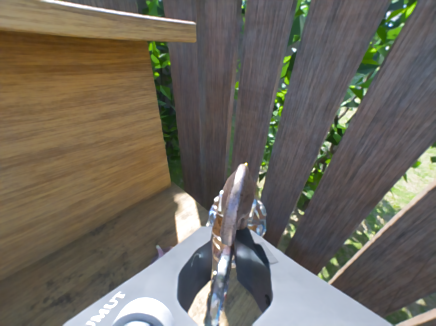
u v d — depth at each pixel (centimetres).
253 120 40.6
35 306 27.6
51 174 28.2
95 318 5.6
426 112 22.3
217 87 43.7
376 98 24.7
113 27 16.0
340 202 34.0
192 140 61.8
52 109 25.1
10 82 21.7
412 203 27.1
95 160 31.9
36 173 26.9
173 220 40.4
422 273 30.0
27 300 28.2
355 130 27.7
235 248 11.2
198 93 49.7
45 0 13.1
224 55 38.6
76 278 30.4
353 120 27.3
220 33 37.1
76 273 31.0
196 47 43.4
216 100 45.8
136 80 31.1
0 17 12.1
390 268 33.0
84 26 14.8
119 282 30.0
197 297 28.5
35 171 26.7
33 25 13.1
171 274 7.5
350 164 30.1
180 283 7.8
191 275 8.9
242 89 39.2
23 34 20.9
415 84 22.0
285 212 44.9
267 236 54.1
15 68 21.5
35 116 24.2
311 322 5.3
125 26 16.6
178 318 5.5
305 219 41.4
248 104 39.7
